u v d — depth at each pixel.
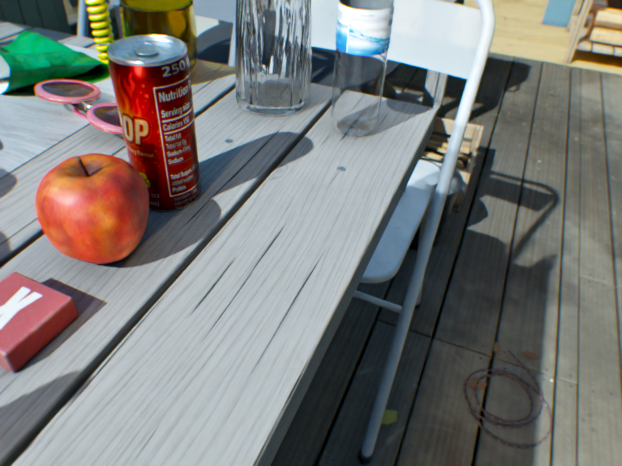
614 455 1.067
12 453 0.261
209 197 0.433
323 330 0.328
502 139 2.100
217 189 0.442
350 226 0.410
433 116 0.568
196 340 0.317
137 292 0.346
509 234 1.622
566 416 1.133
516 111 2.307
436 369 1.215
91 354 0.306
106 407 0.280
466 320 1.338
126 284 0.351
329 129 0.533
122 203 0.329
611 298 1.421
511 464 1.043
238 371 0.301
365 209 0.429
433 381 1.189
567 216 1.709
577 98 2.444
